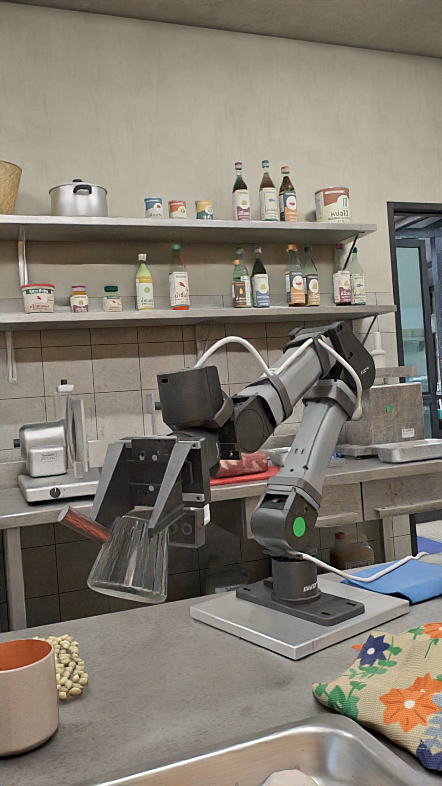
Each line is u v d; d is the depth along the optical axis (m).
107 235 2.611
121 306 2.559
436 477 2.456
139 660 0.783
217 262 2.889
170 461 0.646
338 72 3.126
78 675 0.738
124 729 0.622
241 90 2.951
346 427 2.833
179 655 0.790
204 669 0.745
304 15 2.858
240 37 2.957
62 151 2.672
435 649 0.652
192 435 0.732
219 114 2.912
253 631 0.808
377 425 2.650
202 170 2.877
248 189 2.950
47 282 2.637
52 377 2.634
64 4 2.656
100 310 2.707
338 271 2.872
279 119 3.012
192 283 2.847
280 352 2.982
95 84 2.726
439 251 8.728
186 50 2.867
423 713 0.556
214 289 2.881
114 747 0.592
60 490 2.046
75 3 2.654
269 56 3.004
